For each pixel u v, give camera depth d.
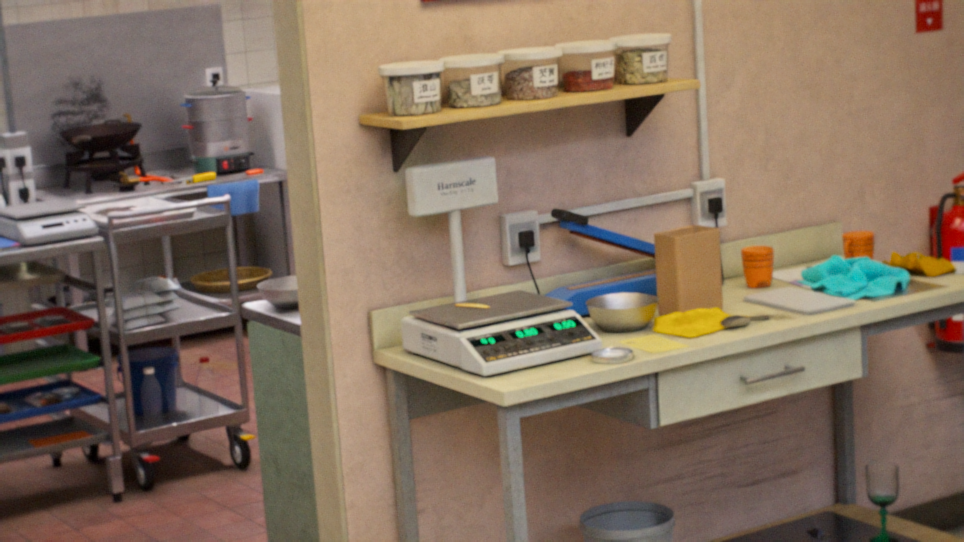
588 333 4.357
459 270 4.508
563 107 4.757
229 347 8.631
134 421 6.503
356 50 4.439
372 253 4.528
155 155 9.016
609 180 4.857
